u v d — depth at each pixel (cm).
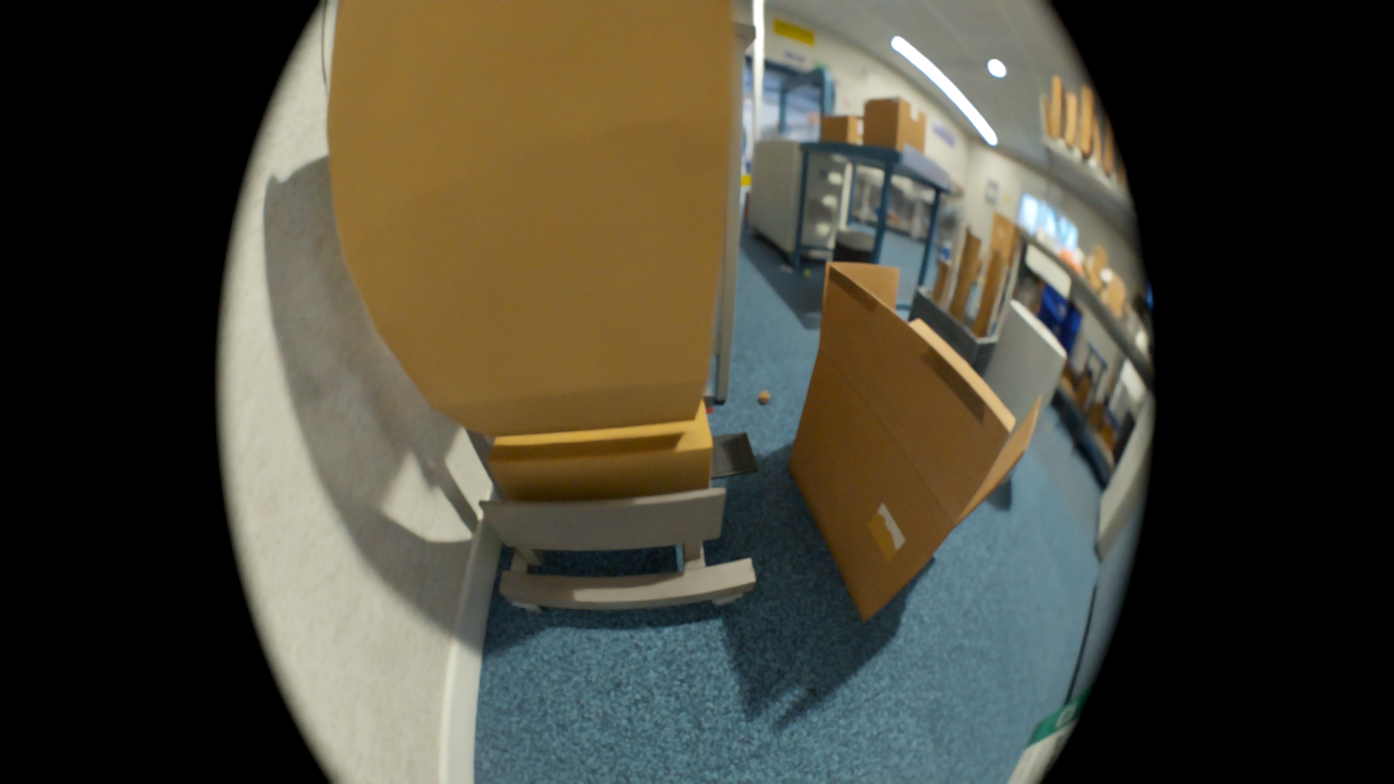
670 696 38.4
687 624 48.4
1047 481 45.4
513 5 6.5
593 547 39.0
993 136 245.1
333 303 14.1
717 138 12.7
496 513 33.2
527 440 38.2
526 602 41.6
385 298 13.1
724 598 45.6
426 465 35.5
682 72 10.6
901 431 35.6
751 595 52.1
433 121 8.3
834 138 131.8
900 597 44.9
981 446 20.4
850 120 114.4
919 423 31.6
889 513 38.5
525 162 11.7
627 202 14.5
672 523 37.5
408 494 29.5
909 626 39.4
